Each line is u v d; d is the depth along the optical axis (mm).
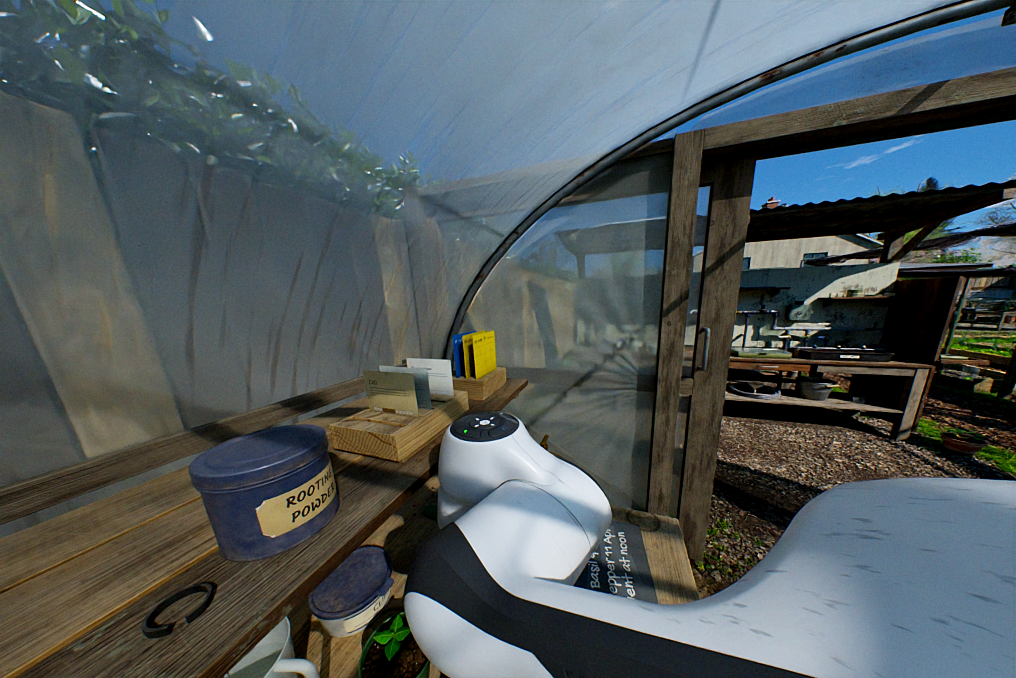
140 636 171
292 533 229
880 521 114
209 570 213
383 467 341
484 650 142
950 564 94
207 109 291
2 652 165
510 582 157
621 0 422
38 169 248
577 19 420
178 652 162
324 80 330
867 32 640
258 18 263
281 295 508
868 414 2546
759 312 2465
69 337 481
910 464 1802
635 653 108
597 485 255
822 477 1691
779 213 1915
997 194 1579
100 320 345
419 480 320
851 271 2275
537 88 504
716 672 95
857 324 2336
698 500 1110
